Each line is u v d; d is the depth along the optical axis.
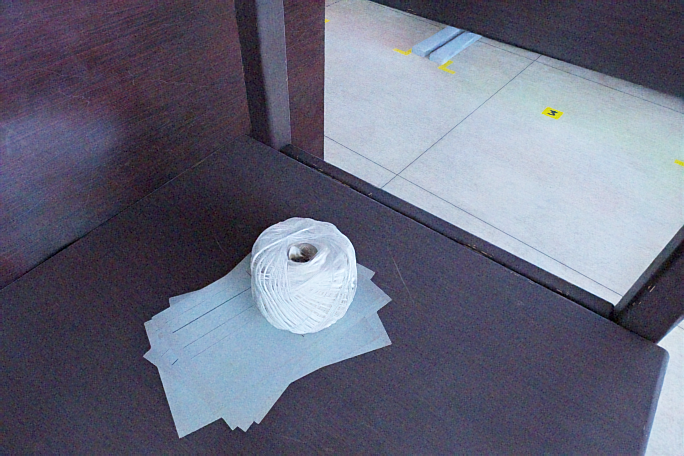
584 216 1.040
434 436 0.274
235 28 0.591
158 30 0.511
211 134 0.649
